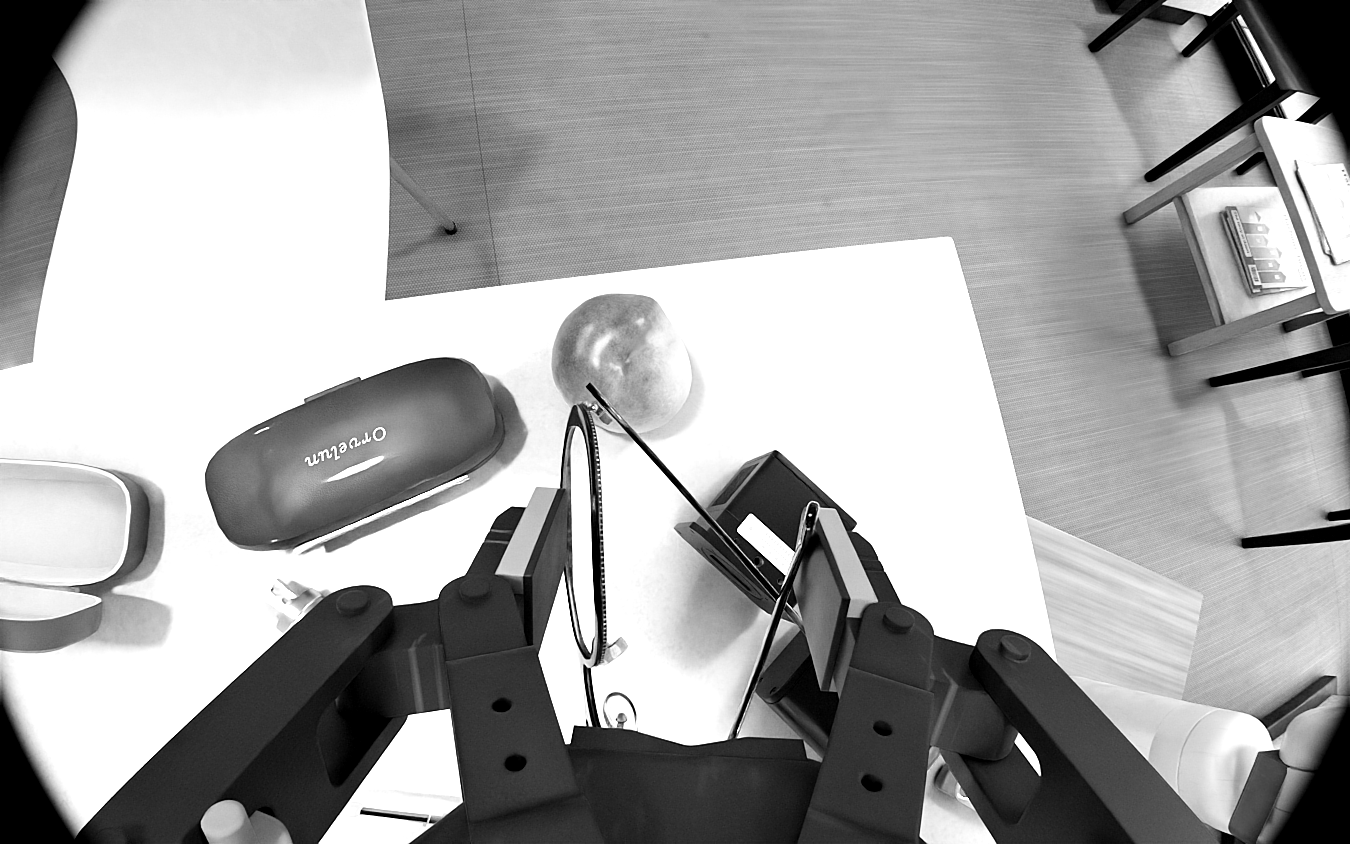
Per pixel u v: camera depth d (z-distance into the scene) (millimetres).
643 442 147
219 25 599
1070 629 618
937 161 1390
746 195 1290
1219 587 1337
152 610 336
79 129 632
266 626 347
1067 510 1295
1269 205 1367
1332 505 1456
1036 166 1442
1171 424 1385
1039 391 1332
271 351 374
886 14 1446
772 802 73
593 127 1259
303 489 322
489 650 91
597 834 59
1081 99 1514
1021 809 92
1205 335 1316
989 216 1389
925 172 1379
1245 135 1634
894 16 1449
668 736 375
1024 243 1393
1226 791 387
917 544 423
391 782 344
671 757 78
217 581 346
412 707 101
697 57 1330
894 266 457
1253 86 1621
